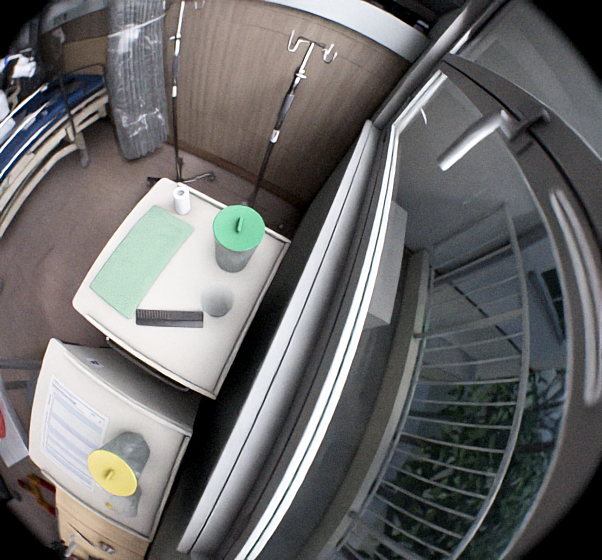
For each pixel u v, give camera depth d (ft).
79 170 4.106
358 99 2.901
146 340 1.517
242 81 3.202
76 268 3.552
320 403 1.010
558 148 0.238
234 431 1.081
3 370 1.831
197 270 1.833
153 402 1.588
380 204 1.612
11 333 2.299
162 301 1.657
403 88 2.010
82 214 3.896
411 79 1.848
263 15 1.905
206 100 3.758
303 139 4.030
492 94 0.580
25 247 2.997
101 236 3.968
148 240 1.732
